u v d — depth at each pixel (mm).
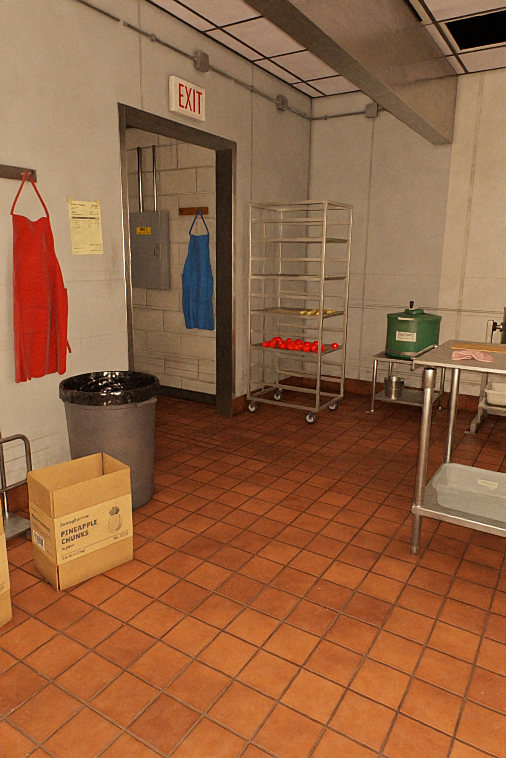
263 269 4497
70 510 2047
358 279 4916
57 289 2681
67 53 2635
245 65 3914
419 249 4576
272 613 1962
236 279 4167
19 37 2415
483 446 3748
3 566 1852
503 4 3015
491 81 4067
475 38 3508
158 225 4509
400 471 3288
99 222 2935
